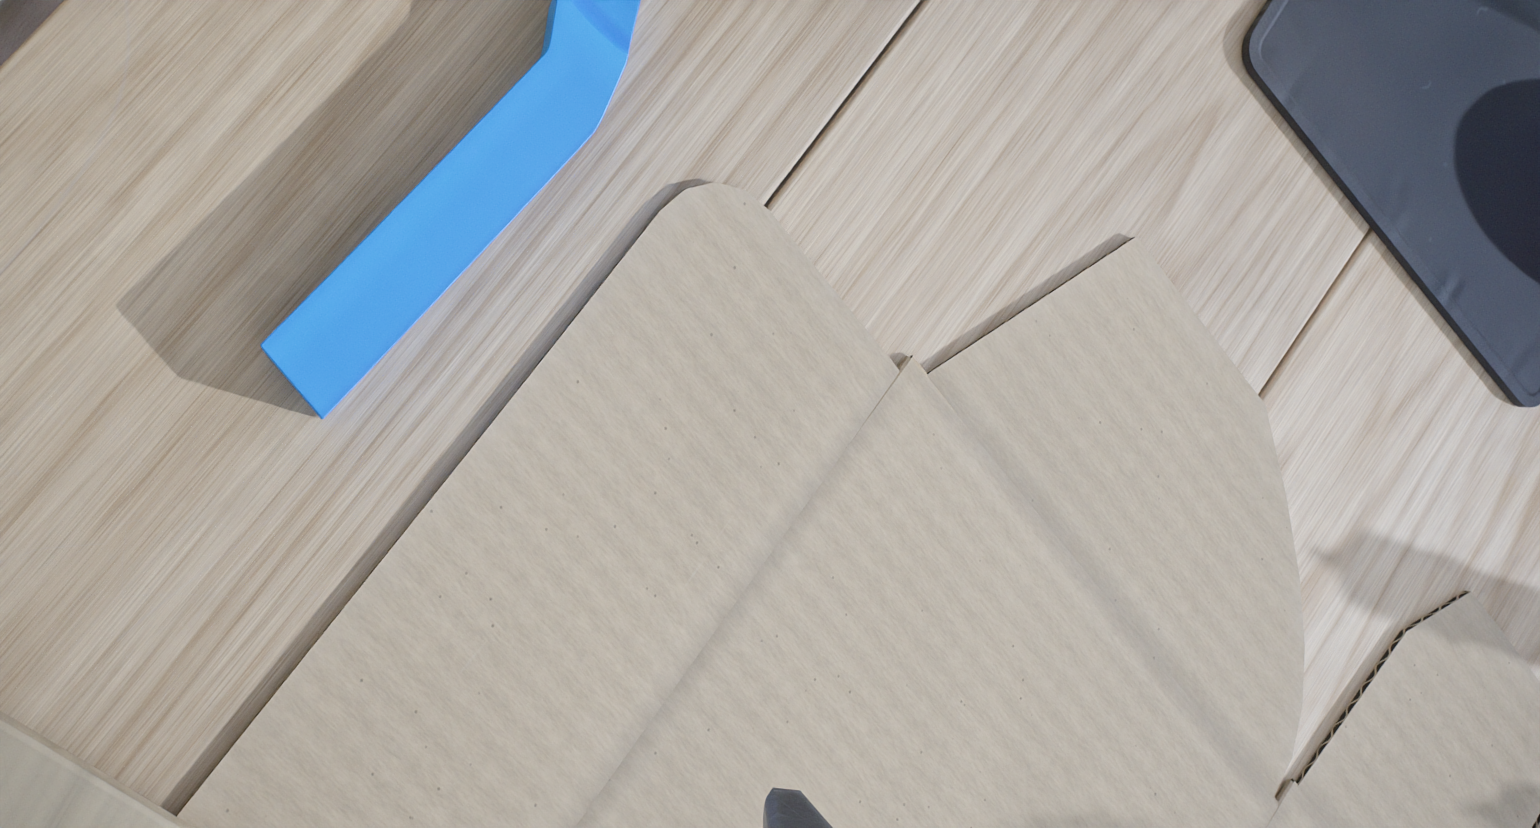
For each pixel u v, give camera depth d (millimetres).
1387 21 443
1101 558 412
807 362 382
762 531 378
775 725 379
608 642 364
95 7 329
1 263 323
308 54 344
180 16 335
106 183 330
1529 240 461
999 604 401
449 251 334
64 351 327
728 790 375
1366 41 441
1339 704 442
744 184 380
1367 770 442
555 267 363
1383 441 448
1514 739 460
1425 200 448
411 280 331
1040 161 409
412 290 331
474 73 356
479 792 354
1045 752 406
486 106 357
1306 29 434
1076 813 409
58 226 326
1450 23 451
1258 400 429
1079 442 410
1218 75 428
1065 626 408
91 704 328
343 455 346
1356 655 444
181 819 332
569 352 361
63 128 327
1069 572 409
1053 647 407
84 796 317
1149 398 417
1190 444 422
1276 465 432
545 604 359
